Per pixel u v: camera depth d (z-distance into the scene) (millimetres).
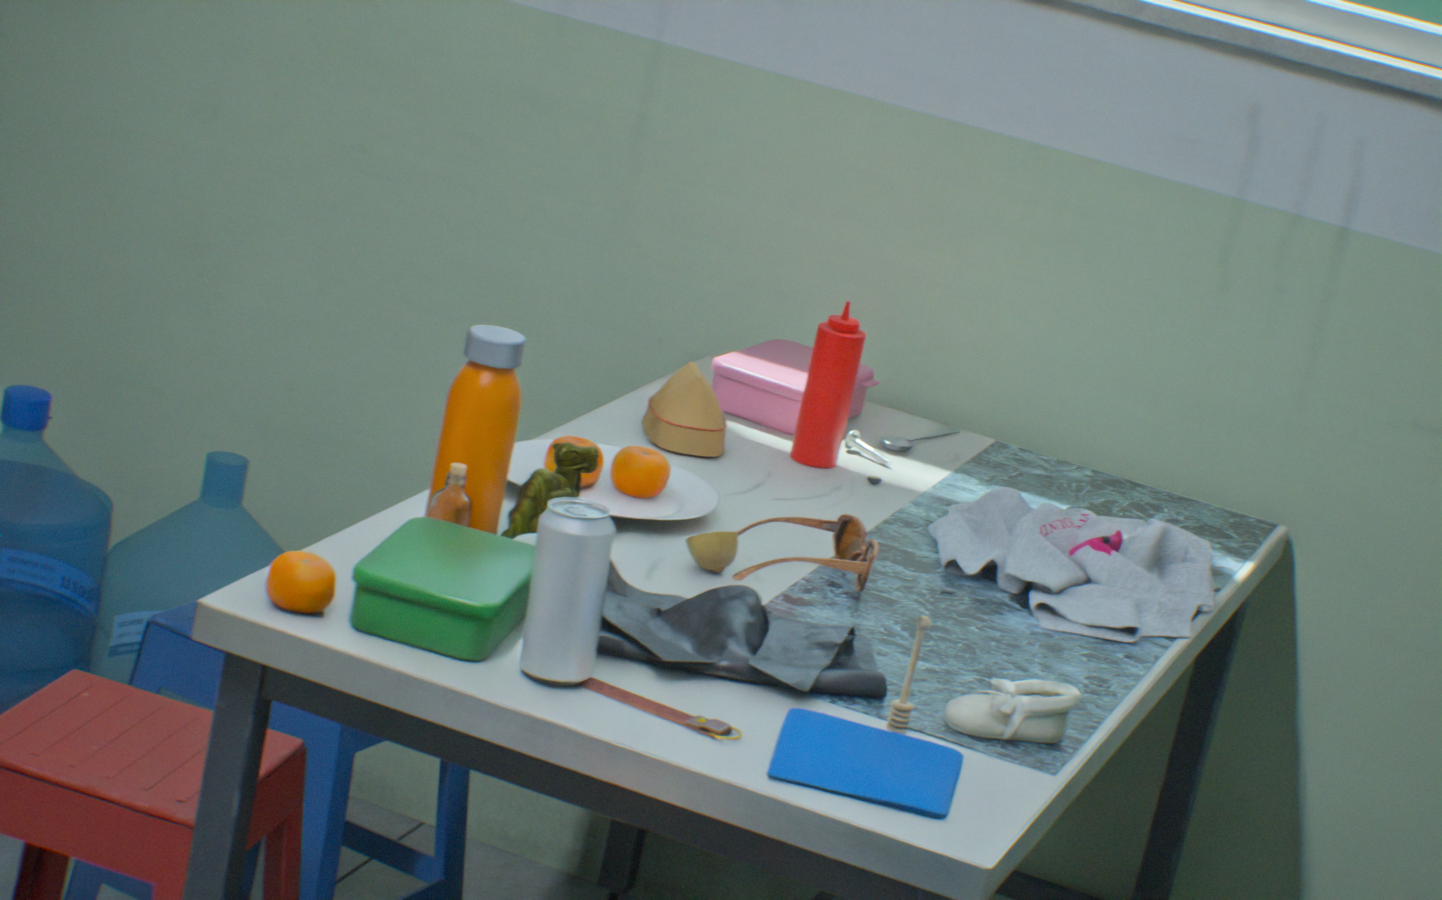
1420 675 3907
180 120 4334
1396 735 3932
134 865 3202
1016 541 3448
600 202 4151
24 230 4449
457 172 4211
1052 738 3017
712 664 2997
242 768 2978
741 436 3791
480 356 3139
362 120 4242
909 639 3221
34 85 4400
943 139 3981
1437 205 3793
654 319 4157
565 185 4163
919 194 4005
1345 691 3943
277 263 4325
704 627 3071
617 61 4106
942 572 3449
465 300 4242
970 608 3353
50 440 4500
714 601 3096
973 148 3970
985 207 3980
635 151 4121
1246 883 4033
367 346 4303
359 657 2877
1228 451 3935
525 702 2854
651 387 3912
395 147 4234
